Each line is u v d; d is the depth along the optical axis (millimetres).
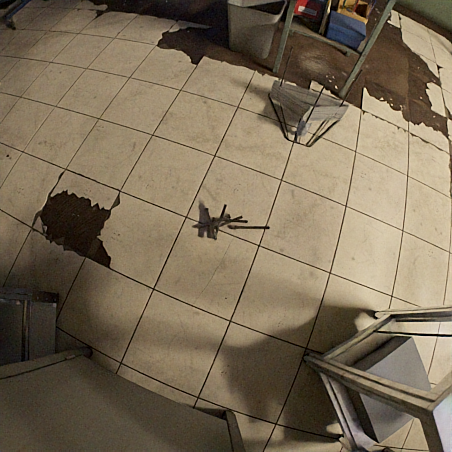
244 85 1422
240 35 1393
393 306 1024
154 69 1470
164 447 495
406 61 1586
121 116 1351
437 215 1166
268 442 853
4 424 320
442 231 1137
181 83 1426
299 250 1115
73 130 1327
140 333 1004
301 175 1233
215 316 1028
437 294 1032
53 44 1605
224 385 937
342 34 1087
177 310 1036
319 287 1061
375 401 686
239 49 1497
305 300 1045
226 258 1105
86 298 1046
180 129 1317
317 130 1323
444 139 1337
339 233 1140
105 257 1111
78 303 1039
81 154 1275
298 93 1309
